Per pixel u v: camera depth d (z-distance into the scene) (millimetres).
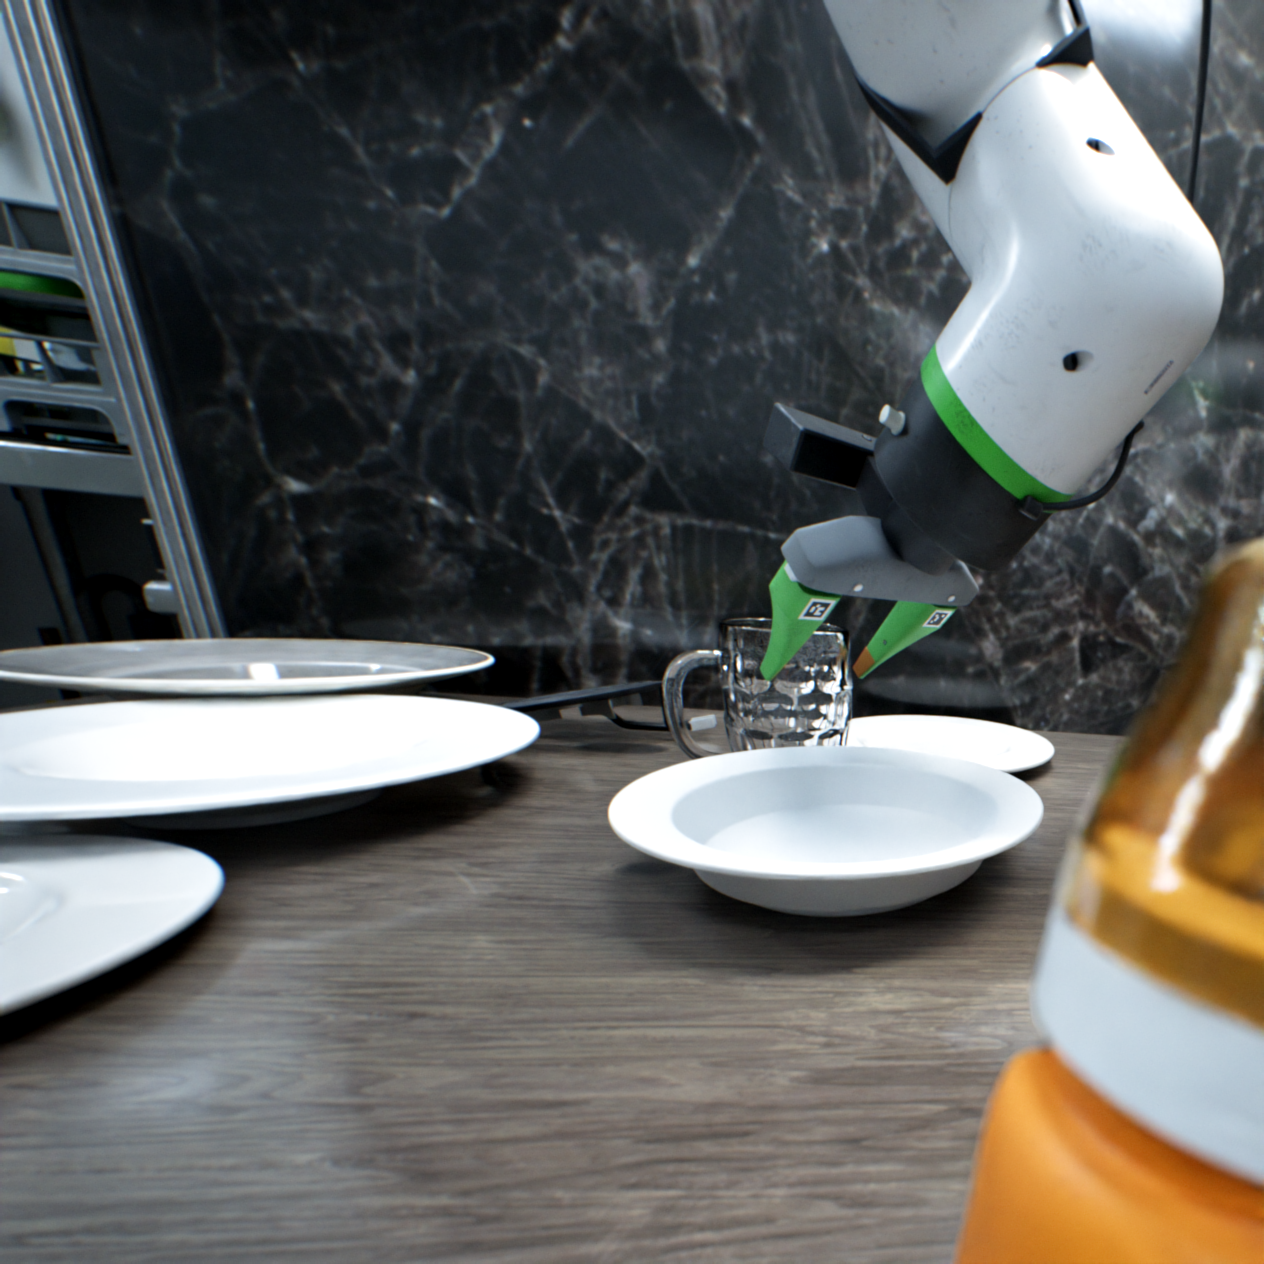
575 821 446
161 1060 226
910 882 348
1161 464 775
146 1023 241
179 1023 243
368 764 398
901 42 298
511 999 272
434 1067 235
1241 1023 58
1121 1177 66
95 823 379
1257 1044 57
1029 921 376
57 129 555
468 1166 200
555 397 673
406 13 577
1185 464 779
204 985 263
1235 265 725
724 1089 238
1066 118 310
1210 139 688
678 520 721
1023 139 313
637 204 638
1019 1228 69
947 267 688
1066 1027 70
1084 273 311
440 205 618
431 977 281
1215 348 747
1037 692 834
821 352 695
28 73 544
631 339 668
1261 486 799
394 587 702
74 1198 180
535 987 281
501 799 469
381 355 644
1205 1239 61
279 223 606
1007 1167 73
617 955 308
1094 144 308
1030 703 837
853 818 470
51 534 1235
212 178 591
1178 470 780
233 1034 240
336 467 665
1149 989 62
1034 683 830
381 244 620
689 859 299
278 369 636
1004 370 339
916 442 372
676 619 750
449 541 697
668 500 715
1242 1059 58
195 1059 228
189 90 572
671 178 636
